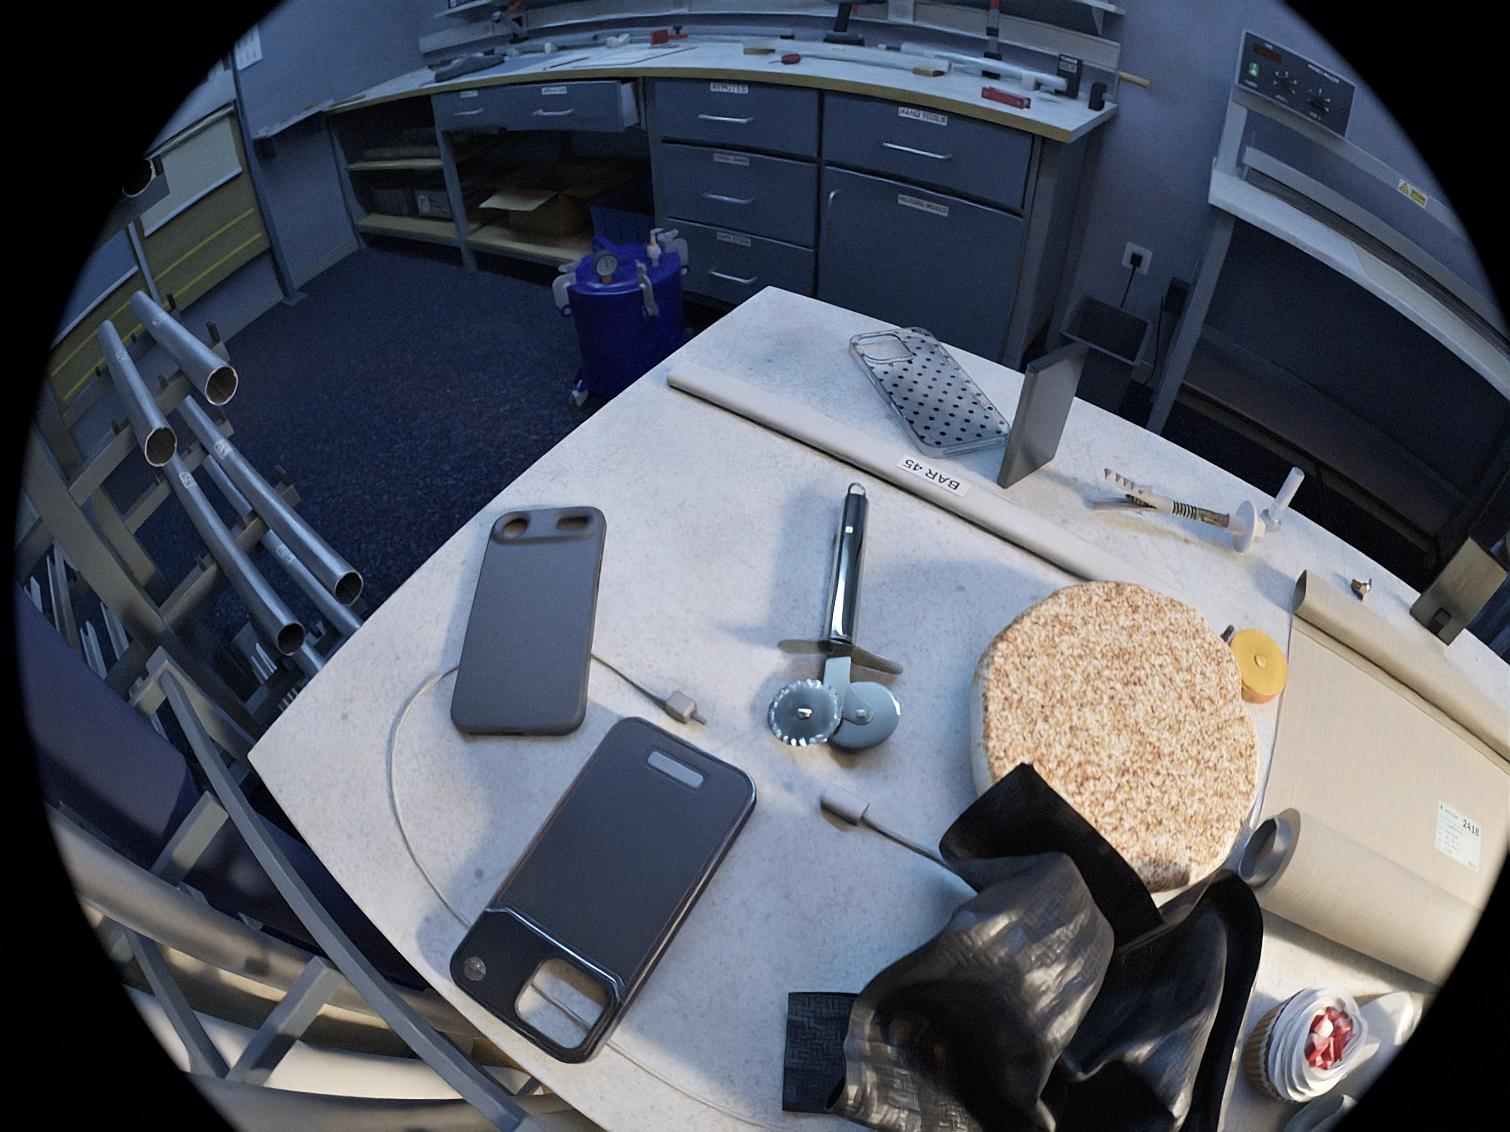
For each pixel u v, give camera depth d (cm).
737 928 29.6
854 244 155.9
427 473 174.8
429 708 36.3
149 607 57.8
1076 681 32.8
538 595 40.1
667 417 51.4
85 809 23.9
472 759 34.5
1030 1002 18.2
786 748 35.4
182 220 181.5
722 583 41.9
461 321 226.2
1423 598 38.2
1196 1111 21.2
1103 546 43.9
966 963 19.1
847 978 28.1
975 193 129.2
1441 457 139.4
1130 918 23.8
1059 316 199.1
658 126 156.6
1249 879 26.9
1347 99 79.9
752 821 33.0
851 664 38.5
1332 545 44.5
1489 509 127.9
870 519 45.0
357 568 154.2
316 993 26.2
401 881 29.9
